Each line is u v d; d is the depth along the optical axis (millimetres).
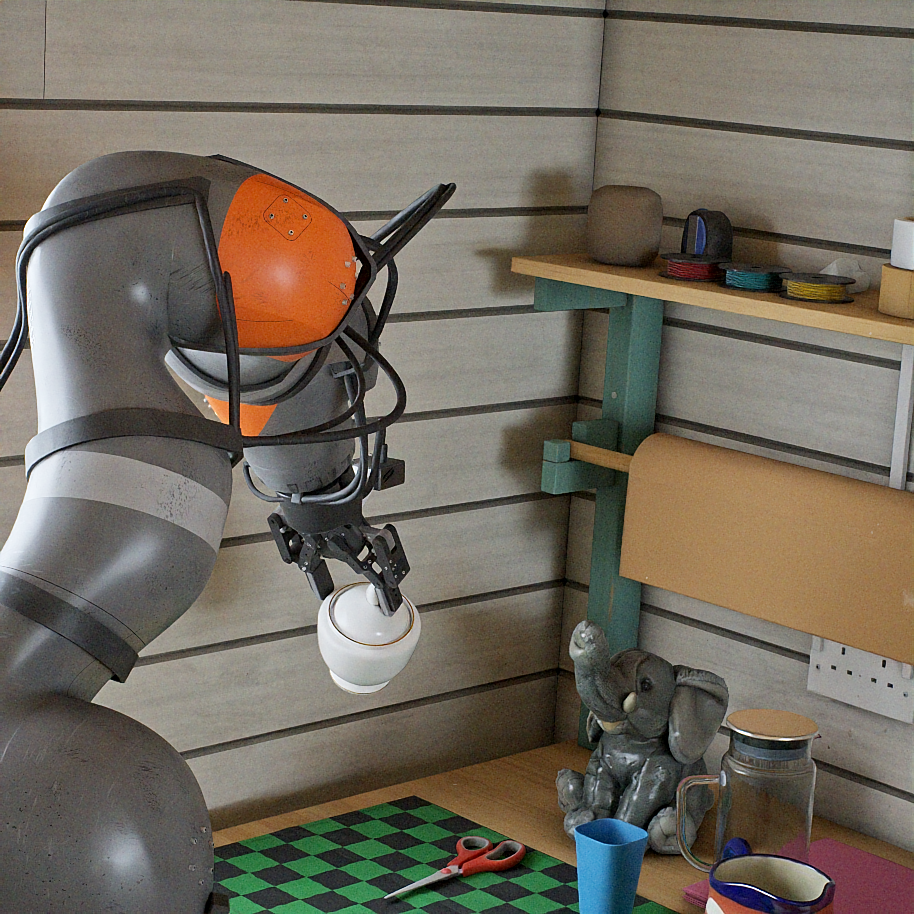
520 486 2792
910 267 2240
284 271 1533
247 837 2433
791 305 2291
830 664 2530
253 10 2375
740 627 2670
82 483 1464
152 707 2457
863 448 2513
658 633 2769
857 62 2470
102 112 2270
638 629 2793
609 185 2572
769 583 2396
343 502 1985
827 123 2508
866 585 2302
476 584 2771
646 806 2441
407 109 2556
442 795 2597
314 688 2617
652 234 2540
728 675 2691
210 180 1542
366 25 2485
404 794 2593
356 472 2124
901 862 2476
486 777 2667
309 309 1551
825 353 2543
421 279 2612
